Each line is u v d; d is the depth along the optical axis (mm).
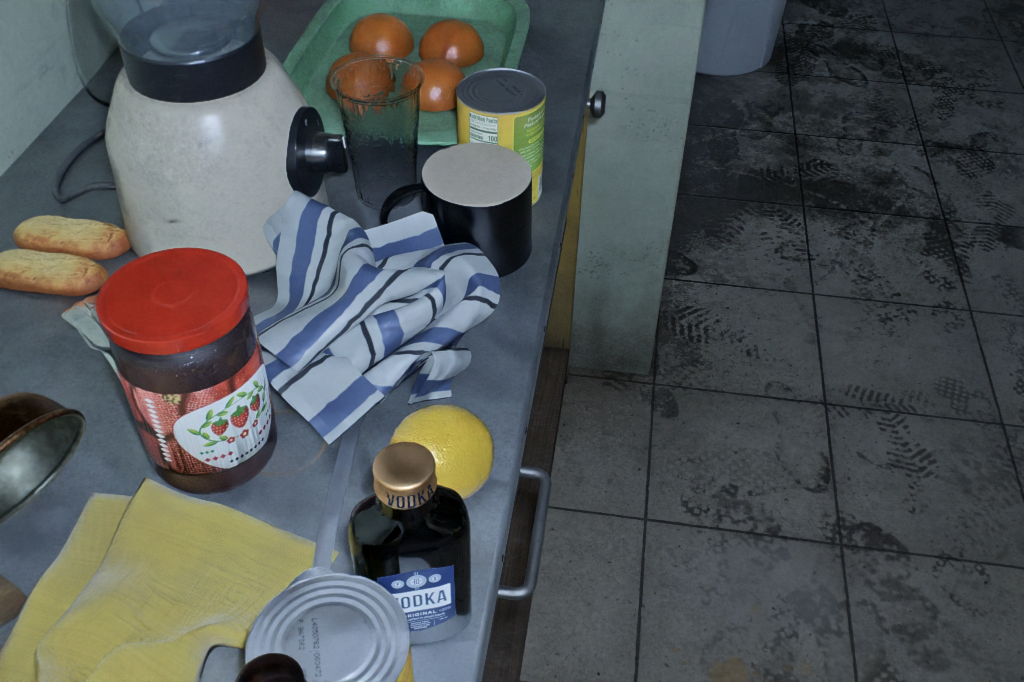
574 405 1928
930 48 3033
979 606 1617
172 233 777
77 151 945
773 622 1590
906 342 2073
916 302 2167
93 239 827
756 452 1848
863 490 1787
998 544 1706
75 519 642
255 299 802
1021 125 2713
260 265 806
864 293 2186
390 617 481
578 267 1830
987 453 1855
